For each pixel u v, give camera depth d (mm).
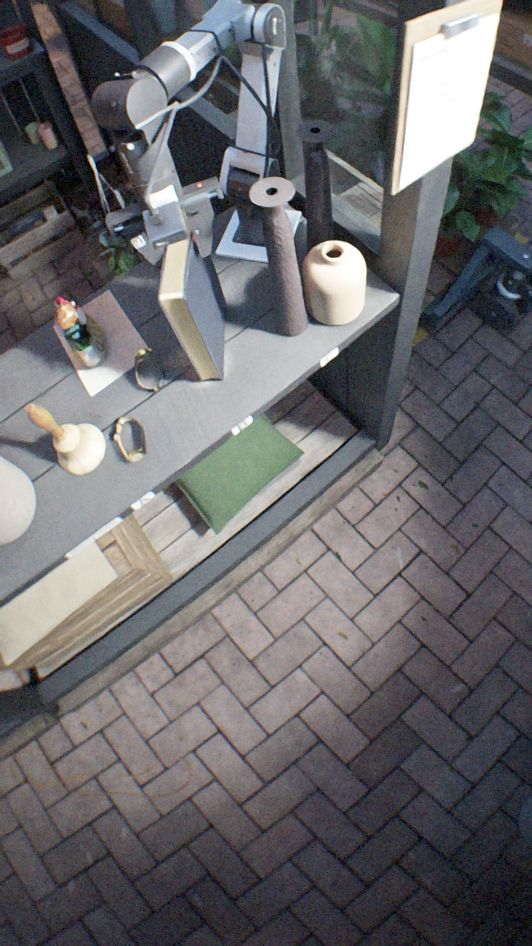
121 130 532
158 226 512
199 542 1318
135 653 1105
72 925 605
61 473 637
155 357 755
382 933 663
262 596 1306
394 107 610
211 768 962
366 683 1145
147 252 600
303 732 1047
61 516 596
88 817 818
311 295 767
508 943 626
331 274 731
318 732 1049
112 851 764
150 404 719
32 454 651
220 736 1026
